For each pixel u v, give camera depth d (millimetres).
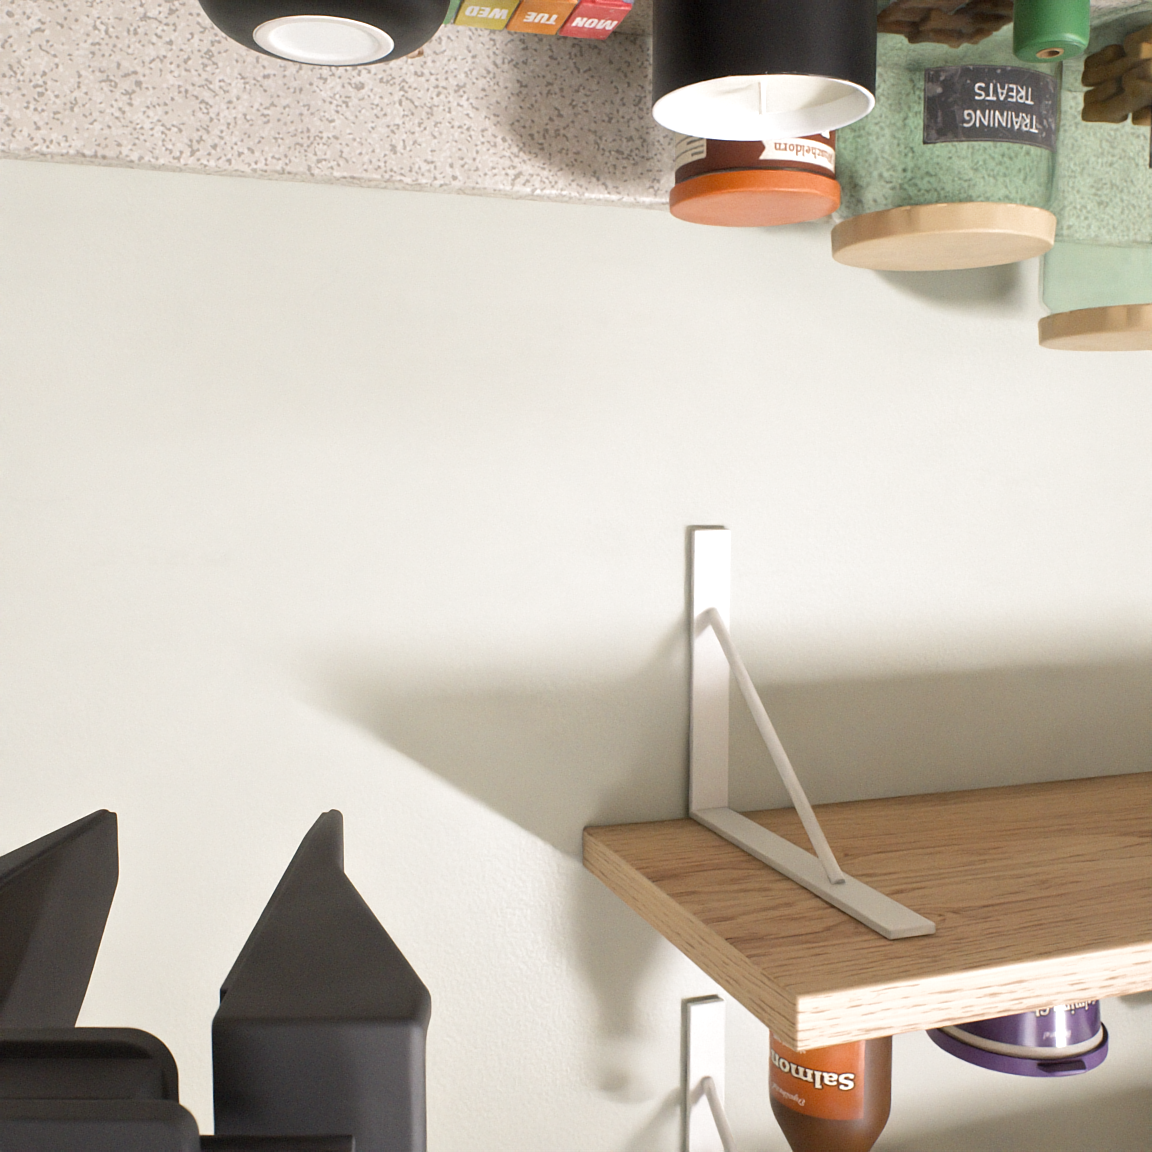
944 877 623
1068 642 822
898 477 767
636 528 711
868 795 779
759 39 404
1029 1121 845
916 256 637
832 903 582
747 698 677
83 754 621
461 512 676
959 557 787
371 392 654
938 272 765
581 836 716
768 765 753
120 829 630
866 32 418
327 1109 120
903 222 586
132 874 634
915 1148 814
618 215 692
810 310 737
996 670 804
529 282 678
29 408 600
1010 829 709
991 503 792
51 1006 174
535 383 684
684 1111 754
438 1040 697
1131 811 747
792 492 743
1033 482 802
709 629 725
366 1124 120
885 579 770
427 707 679
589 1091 731
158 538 625
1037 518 805
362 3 348
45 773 616
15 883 164
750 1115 770
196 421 626
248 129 604
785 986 490
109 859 194
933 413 772
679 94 457
